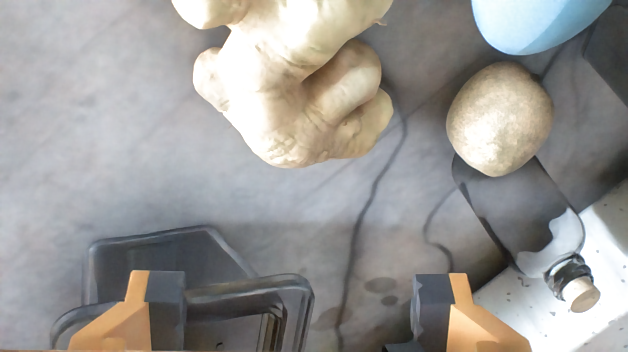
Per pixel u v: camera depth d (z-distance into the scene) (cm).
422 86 48.9
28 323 50.7
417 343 25.3
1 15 39.2
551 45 42.6
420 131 50.8
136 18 41.3
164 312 28.2
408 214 54.7
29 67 41.1
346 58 43.0
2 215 45.7
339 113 43.5
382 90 46.8
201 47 43.2
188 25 42.3
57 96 42.5
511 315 56.5
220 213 50.0
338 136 45.1
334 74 43.0
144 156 46.1
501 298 57.3
